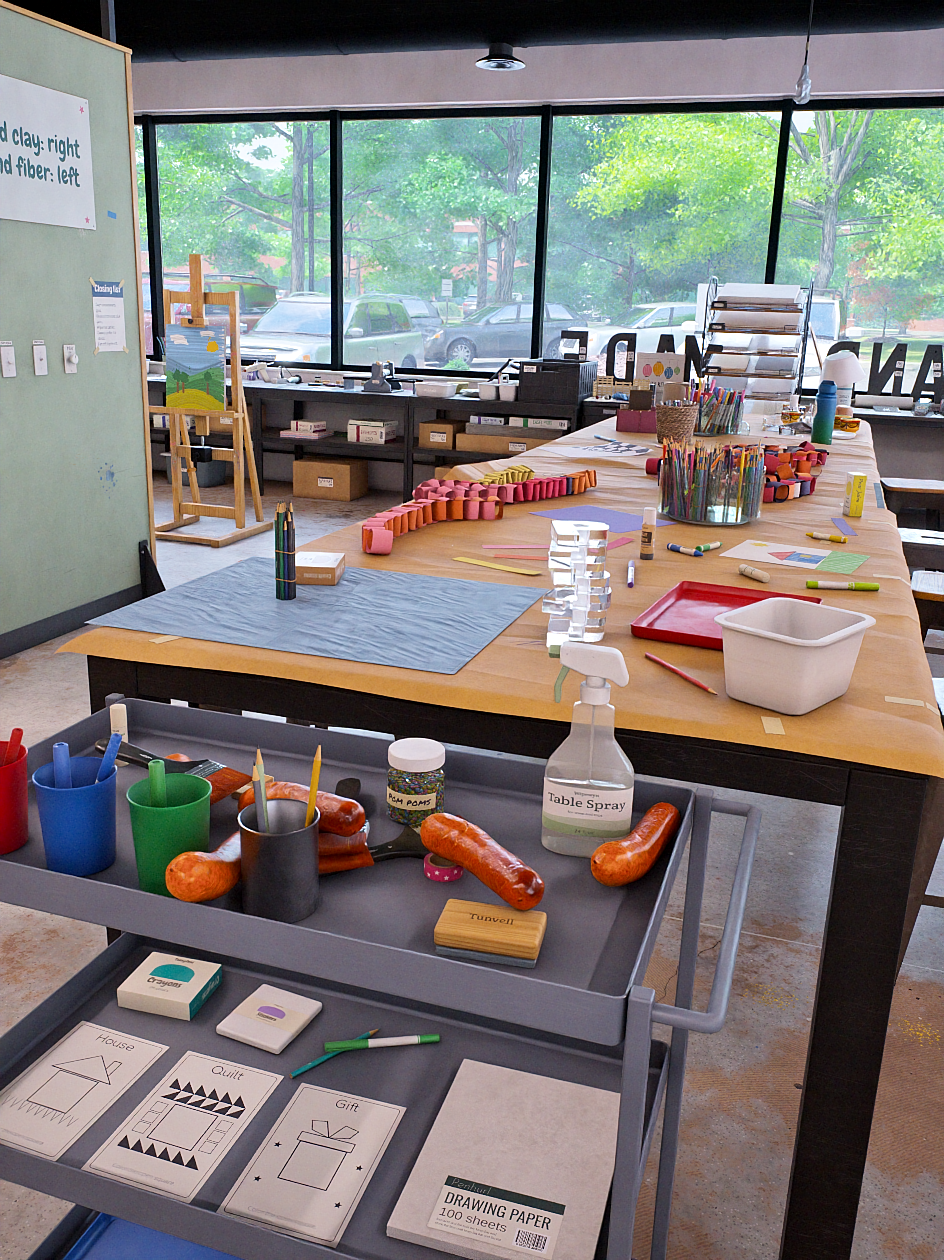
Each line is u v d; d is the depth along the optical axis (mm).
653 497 3092
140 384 4953
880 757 1307
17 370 4205
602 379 7443
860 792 1340
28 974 2315
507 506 2866
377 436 7862
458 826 1142
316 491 8079
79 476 4626
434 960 936
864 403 7178
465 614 1834
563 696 1462
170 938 1026
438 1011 1487
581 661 1165
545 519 2707
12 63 3996
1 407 4148
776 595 1968
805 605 1548
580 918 1089
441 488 2797
